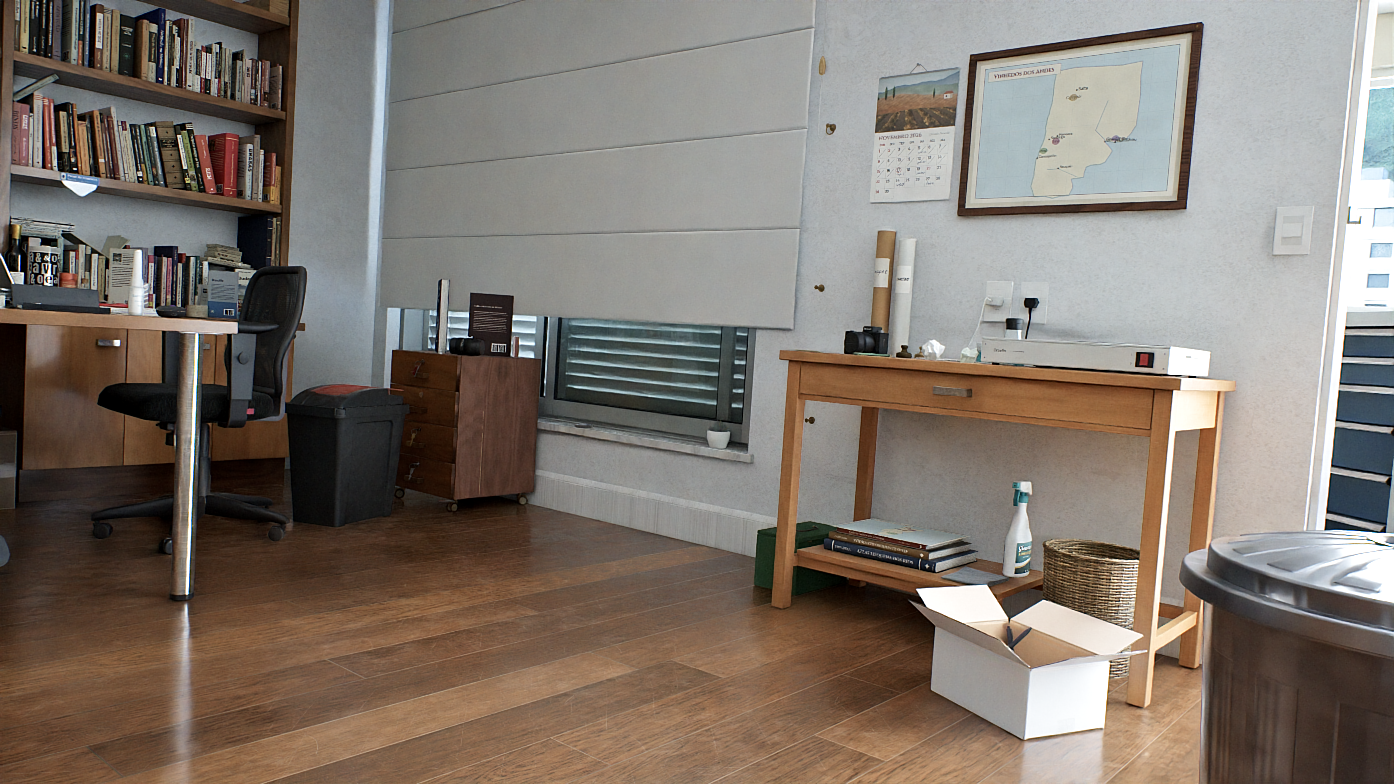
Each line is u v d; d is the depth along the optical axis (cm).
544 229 435.0
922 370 262.2
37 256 369.2
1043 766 192.7
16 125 374.1
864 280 335.5
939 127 317.4
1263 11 259.4
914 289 323.6
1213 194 267.0
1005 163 302.7
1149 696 230.6
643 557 350.9
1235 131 263.6
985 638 207.4
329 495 365.5
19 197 400.6
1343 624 95.0
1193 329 270.1
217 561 306.4
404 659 229.1
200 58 422.0
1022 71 299.3
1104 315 285.1
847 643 264.5
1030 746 202.2
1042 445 296.6
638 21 398.9
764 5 358.9
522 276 444.5
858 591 322.3
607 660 237.8
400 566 315.2
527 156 442.3
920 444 322.2
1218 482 266.1
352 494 374.5
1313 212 252.2
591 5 416.2
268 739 181.6
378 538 353.1
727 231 369.8
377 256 523.5
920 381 265.1
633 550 361.2
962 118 313.0
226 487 432.8
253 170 442.9
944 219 316.9
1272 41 258.1
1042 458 296.6
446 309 421.5
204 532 344.5
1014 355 252.3
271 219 448.6
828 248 344.7
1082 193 287.9
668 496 391.6
